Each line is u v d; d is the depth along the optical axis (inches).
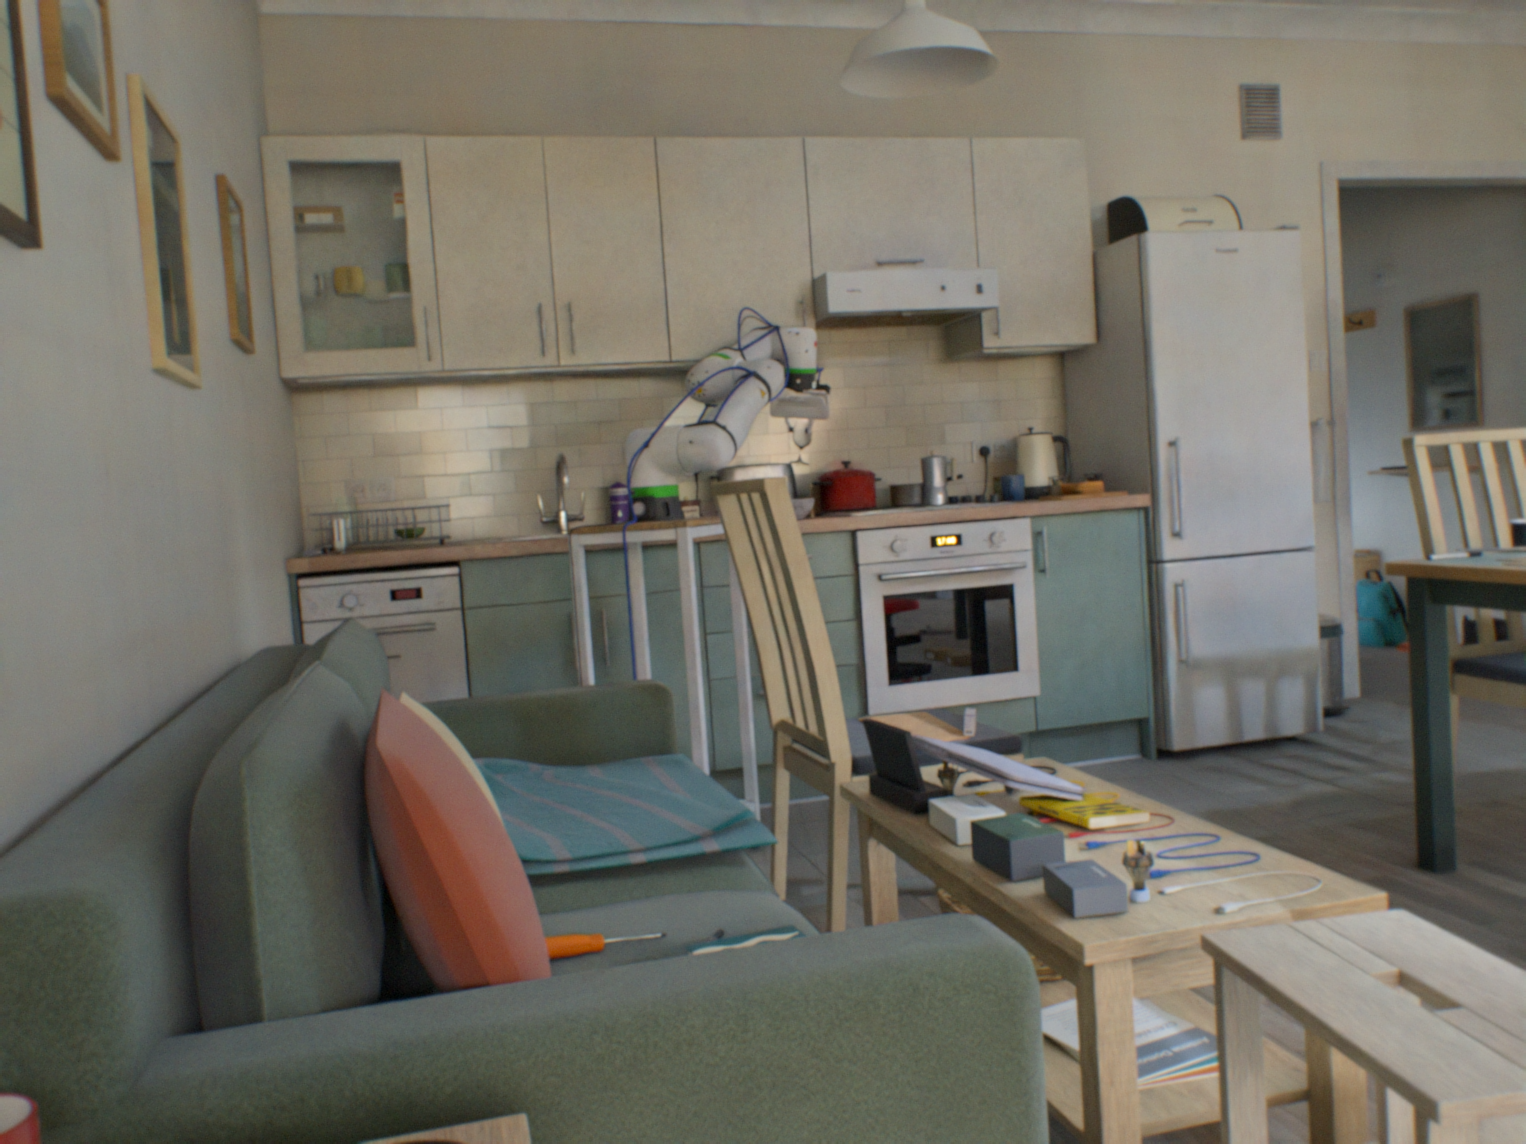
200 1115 36.91
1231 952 55.04
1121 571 171.61
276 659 95.03
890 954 43.56
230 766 44.43
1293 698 175.54
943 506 168.21
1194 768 167.96
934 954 43.57
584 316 162.14
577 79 173.70
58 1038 36.04
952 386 188.70
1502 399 233.55
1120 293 174.78
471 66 170.14
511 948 47.69
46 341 57.90
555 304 161.19
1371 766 162.41
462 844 47.15
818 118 182.42
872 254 171.49
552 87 172.90
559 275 161.17
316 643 89.36
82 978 36.25
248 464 120.42
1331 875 71.33
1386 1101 57.45
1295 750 174.07
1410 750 169.52
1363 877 120.59
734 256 166.75
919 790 90.57
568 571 152.99
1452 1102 41.30
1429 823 120.39
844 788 100.21
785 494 100.61
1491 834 130.98
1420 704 120.29
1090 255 179.60
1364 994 49.87
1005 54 189.28
